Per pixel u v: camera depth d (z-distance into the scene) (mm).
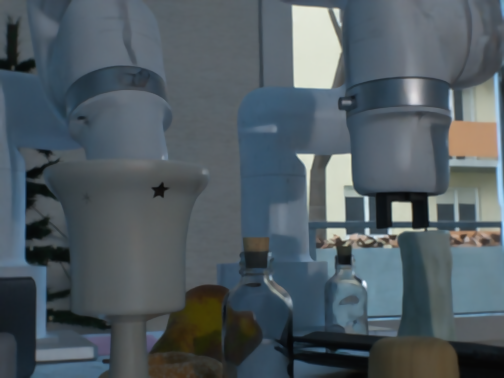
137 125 526
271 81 1928
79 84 544
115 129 528
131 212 323
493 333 2043
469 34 547
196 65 1773
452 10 545
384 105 531
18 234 786
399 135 537
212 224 1747
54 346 720
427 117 540
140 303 322
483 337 2033
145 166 317
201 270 1729
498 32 556
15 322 588
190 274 1721
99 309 322
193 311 628
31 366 613
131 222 323
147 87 547
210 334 618
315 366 649
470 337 2022
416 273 662
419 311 659
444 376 225
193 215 1736
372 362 233
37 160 1648
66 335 838
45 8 635
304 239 884
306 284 848
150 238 326
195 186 338
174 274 335
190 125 1755
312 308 850
